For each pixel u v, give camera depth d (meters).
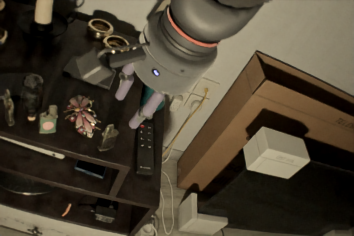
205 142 1.150
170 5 0.248
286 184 0.948
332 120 0.979
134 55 0.273
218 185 1.299
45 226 0.795
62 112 0.558
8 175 0.737
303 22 0.885
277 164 0.801
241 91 0.975
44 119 0.479
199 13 0.229
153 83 0.294
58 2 0.835
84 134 0.546
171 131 1.283
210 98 1.124
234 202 1.036
